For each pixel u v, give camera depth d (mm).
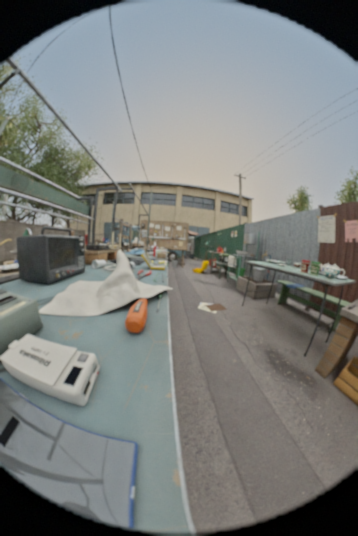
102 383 77
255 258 3073
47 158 4405
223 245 5128
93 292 273
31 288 218
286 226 2039
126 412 57
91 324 160
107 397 65
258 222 2919
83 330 142
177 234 5247
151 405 67
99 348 119
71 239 358
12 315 70
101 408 54
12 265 333
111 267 611
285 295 1837
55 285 275
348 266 868
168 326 189
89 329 148
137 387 82
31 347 62
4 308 67
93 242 812
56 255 292
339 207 925
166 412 62
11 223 2809
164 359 121
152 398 74
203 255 8183
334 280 595
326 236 1202
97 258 633
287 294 1765
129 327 152
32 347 63
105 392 69
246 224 3504
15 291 176
